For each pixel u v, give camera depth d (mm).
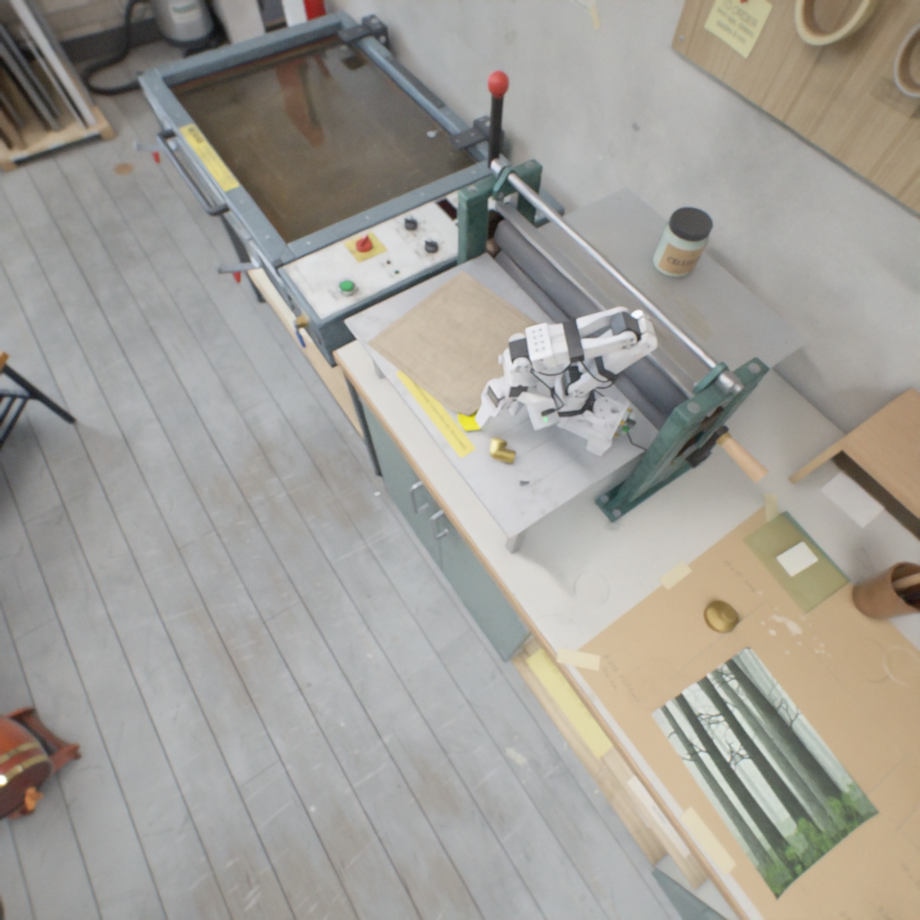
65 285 2394
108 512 1940
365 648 1761
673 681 888
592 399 817
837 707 877
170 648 1745
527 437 882
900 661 910
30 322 2301
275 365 2233
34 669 1709
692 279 1041
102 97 2979
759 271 1084
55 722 1645
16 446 2046
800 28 771
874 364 987
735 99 950
